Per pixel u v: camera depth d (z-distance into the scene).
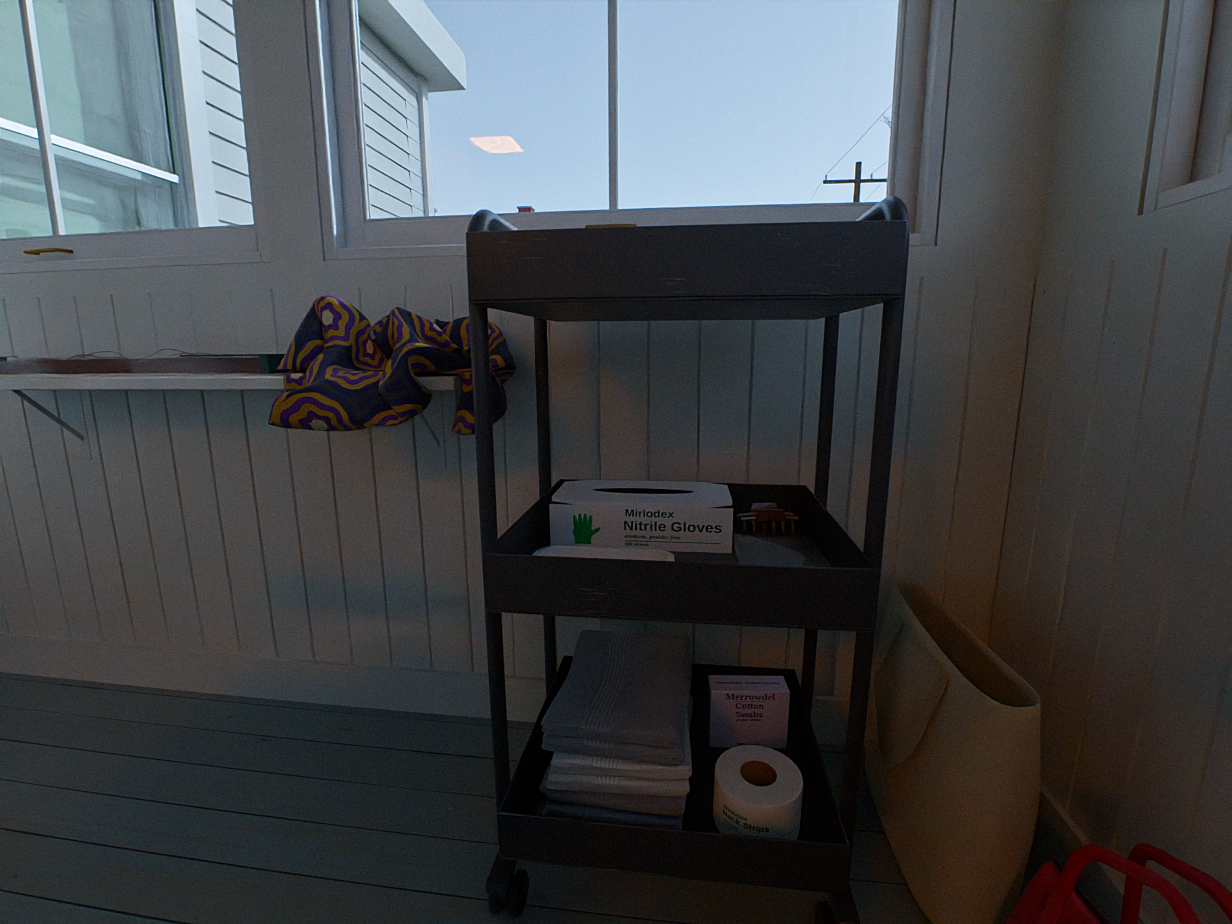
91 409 1.080
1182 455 0.576
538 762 0.789
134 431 1.077
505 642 1.063
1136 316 0.641
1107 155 0.693
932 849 0.665
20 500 1.143
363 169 0.976
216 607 1.131
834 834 0.633
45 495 1.132
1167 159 0.612
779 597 0.538
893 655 0.829
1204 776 0.537
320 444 1.033
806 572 0.530
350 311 0.845
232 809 0.862
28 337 1.068
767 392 0.917
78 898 0.710
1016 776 0.585
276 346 1.008
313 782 0.921
